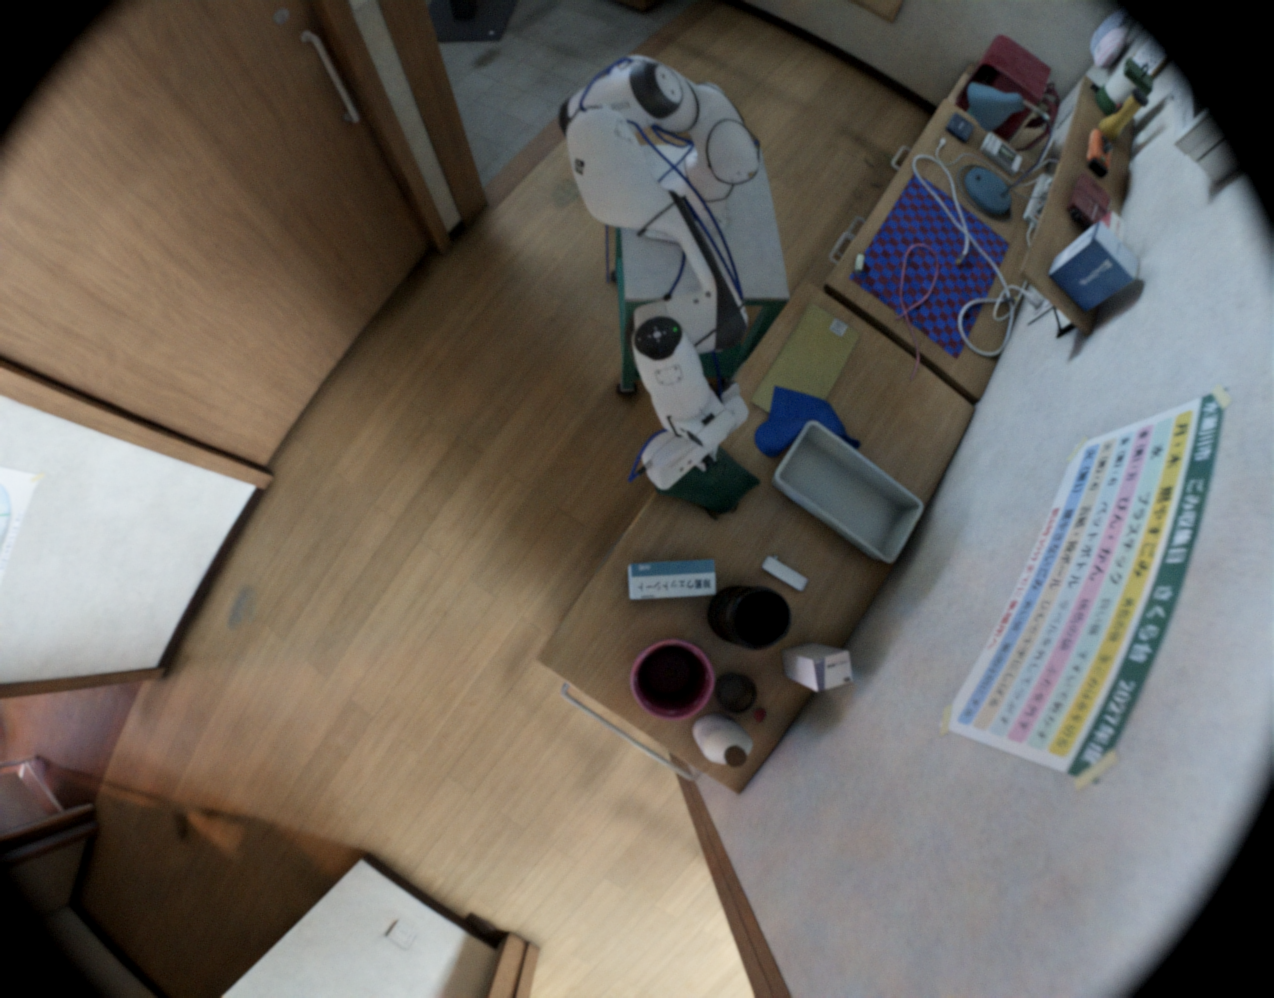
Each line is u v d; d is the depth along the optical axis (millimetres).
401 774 2020
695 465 1127
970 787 555
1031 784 466
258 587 2104
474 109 2372
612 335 2222
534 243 2273
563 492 2149
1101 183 891
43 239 792
